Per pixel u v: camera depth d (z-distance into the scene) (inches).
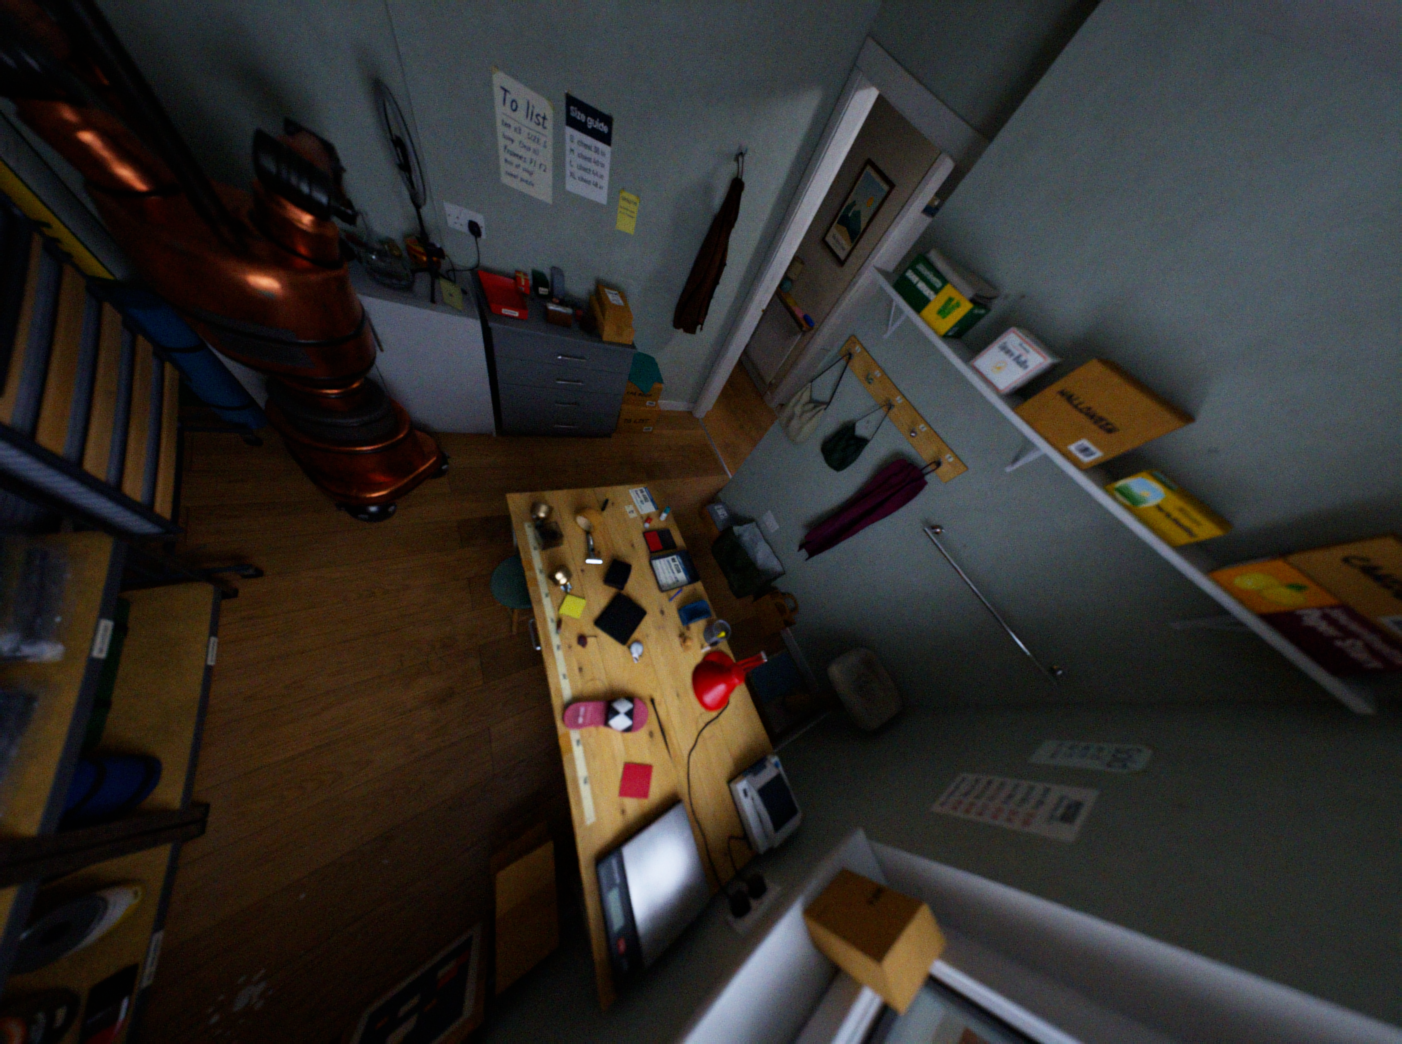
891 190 111.00
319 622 62.32
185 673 52.14
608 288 81.59
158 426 53.81
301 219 41.44
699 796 44.87
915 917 29.92
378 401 60.33
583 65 60.40
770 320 150.23
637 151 69.80
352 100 56.45
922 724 62.15
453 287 64.80
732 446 134.52
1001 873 31.18
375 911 51.23
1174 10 41.41
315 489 71.87
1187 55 40.92
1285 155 37.66
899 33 67.38
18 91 35.10
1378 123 35.12
